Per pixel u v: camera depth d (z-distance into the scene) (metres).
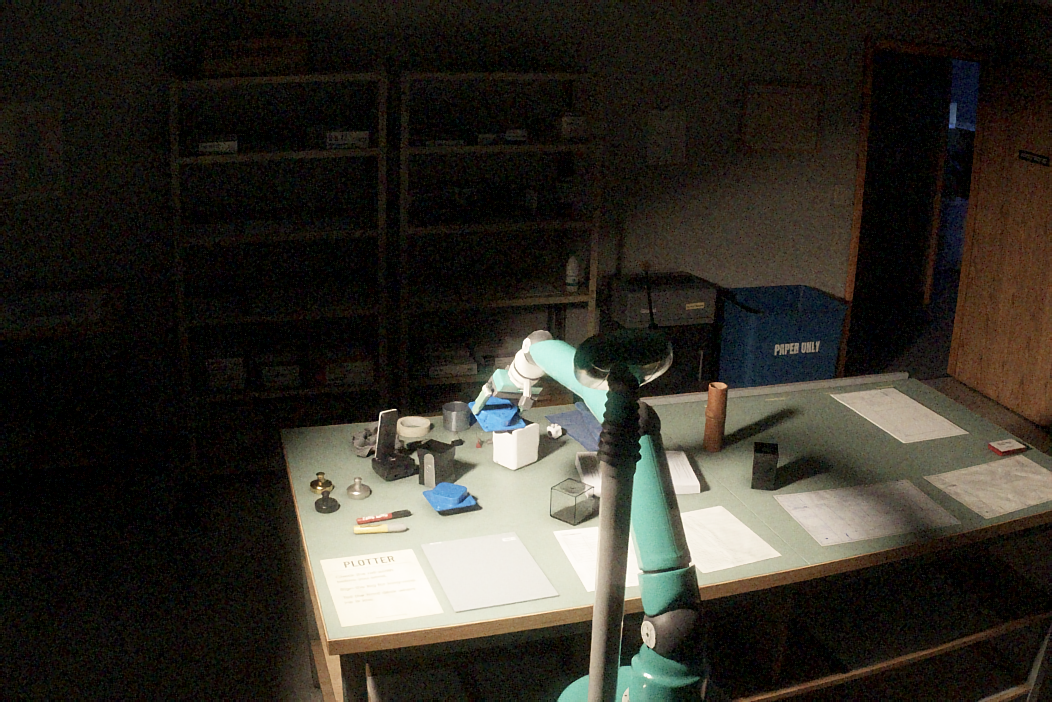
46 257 4.325
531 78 4.371
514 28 4.736
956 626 2.718
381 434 2.658
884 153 7.523
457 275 5.020
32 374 4.454
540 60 4.825
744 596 2.313
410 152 4.301
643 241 5.287
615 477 1.595
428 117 4.738
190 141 4.077
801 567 2.290
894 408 3.272
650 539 1.823
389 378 5.060
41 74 4.067
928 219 7.843
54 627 3.307
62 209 4.289
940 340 7.100
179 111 4.344
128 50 4.180
